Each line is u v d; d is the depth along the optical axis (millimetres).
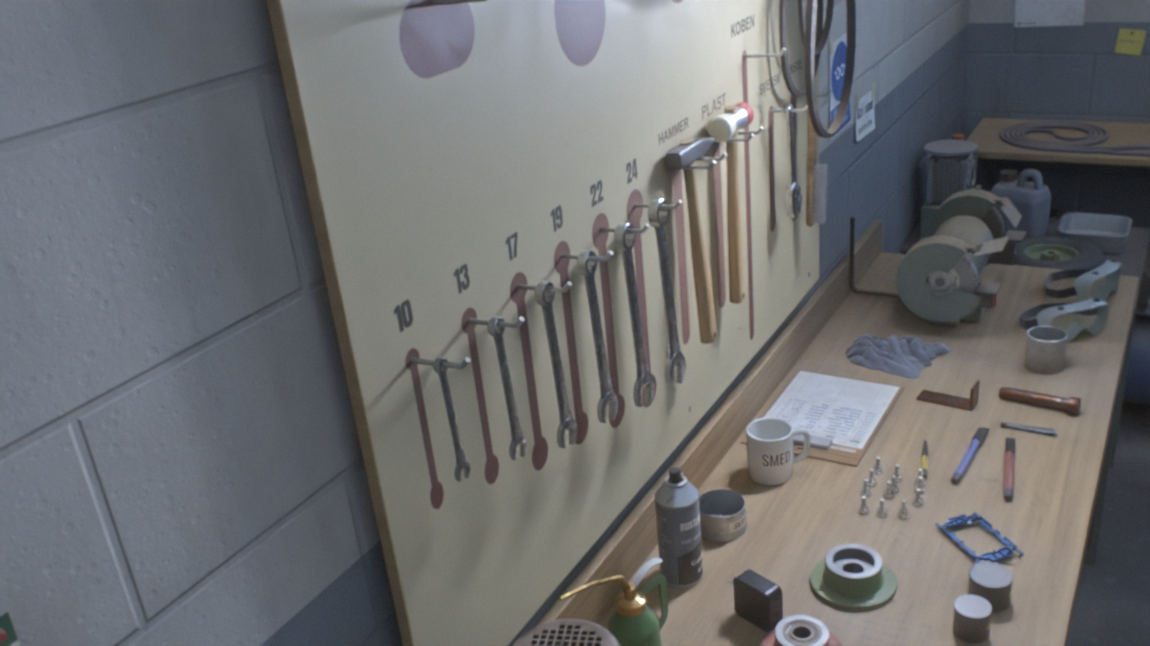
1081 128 3386
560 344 1317
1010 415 1999
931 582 1584
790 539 1710
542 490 1327
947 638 1473
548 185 1242
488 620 1254
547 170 1235
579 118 1284
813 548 1683
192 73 830
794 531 1728
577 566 1533
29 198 726
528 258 1225
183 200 839
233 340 904
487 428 1196
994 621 1496
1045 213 3011
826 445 1932
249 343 920
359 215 961
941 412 2031
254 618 970
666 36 1464
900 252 2965
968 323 2374
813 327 2348
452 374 1122
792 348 2232
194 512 891
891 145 2842
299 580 1016
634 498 1677
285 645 1011
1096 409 1991
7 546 746
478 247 1133
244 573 951
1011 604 1524
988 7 3500
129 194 795
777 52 1858
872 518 1742
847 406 2074
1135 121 3428
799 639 1436
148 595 860
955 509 1744
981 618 1441
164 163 818
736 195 1681
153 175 811
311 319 983
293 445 985
